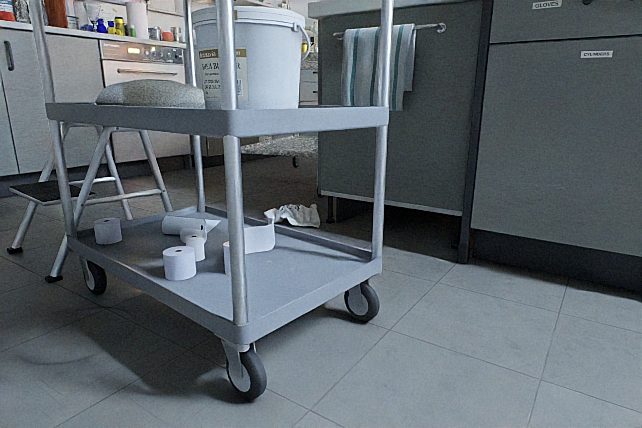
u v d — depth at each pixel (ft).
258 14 2.472
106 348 3.071
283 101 2.731
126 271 3.101
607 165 3.745
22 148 7.474
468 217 4.543
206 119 2.108
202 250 3.412
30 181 7.896
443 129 4.898
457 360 2.962
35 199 4.186
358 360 2.954
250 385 2.471
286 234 4.041
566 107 3.823
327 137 5.815
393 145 5.292
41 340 3.165
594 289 4.087
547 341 3.203
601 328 3.391
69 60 7.886
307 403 2.535
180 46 9.678
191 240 3.341
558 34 3.738
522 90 3.991
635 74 3.500
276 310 2.483
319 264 3.349
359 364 2.909
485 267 4.601
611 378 2.783
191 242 3.345
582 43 3.655
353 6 5.086
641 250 3.740
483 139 4.283
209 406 2.504
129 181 9.092
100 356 2.976
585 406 2.528
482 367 2.887
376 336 3.253
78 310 3.612
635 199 3.684
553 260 4.374
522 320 3.504
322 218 6.419
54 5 7.705
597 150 3.762
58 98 7.830
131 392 2.617
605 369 2.876
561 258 4.328
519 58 3.948
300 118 2.355
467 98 4.676
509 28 3.941
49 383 2.693
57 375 2.771
